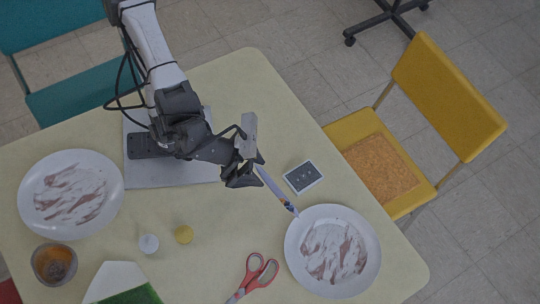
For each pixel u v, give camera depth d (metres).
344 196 1.199
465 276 1.937
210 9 2.423
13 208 1.077
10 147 1.144
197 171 1.165
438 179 2.133
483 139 1.314
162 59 0.902
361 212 1.184
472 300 1.895
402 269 1.130
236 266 1.082
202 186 1.161
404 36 2.511
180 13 2.385
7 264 1.020
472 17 2.645
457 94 1.334
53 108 1.508
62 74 2.132
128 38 0.959
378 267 1.106
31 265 0.965
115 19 0.955
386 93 1.600
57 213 1.079
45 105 1.509
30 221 1.052
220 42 2.333
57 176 1.120
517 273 1.973
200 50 2.294
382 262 1.131
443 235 2.009
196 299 1.037
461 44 2.538
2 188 1.095
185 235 1.061
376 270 1.102
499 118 1.263
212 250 1.092
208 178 1.160
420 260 1.146
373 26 2.516
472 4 2.694
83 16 1.426
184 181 1.149
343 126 1.619
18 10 1.294
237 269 1.079
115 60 1.623
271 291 1.066
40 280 0.966
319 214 1.150
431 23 2.582
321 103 2.242
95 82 1.573
